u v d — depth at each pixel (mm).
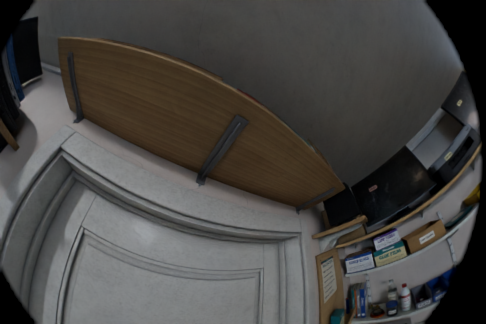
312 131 421
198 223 246
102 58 94
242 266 304
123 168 201
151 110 191
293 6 123
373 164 503
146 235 233
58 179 106
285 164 277
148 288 148
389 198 300
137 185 203
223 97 175
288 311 193
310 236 415
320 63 230
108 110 180
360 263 293
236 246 346
